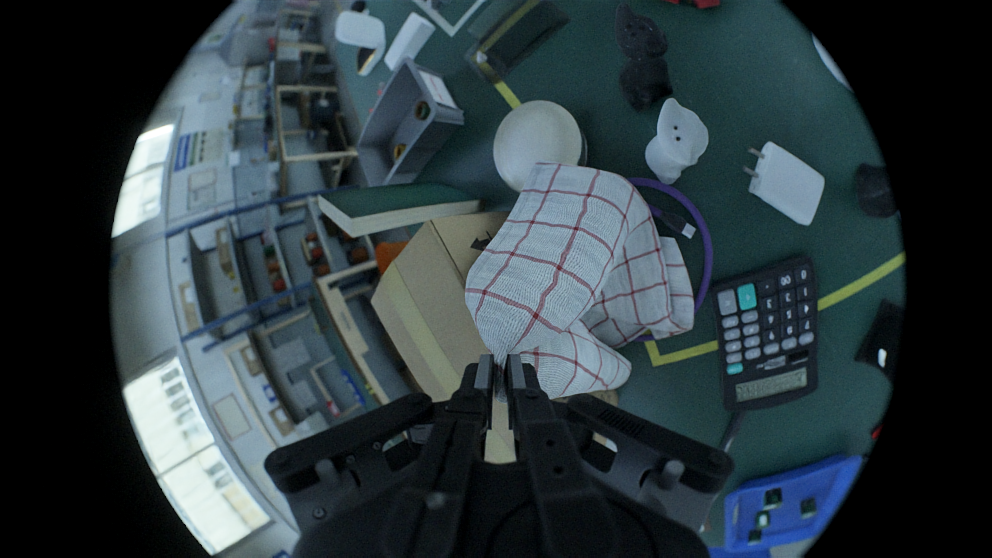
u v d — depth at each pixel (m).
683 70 0.127
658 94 0.146
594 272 0.148
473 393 0.080
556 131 0.196
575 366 0.161
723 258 0.173
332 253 1.969
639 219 0.180
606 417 0.067
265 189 1.545
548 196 0.175
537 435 0.054
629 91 0.143
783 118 0.089
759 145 0.116
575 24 0.154
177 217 0.789
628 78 0.131
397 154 0.352
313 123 1.874
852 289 0.081
